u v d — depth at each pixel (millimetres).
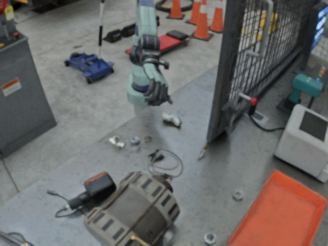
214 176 719
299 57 1326
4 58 1532
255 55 669
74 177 717
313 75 1096
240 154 780
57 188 685
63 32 4065
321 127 671
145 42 827
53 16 4922
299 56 1336
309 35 902
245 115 919
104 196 642
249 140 825
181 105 969
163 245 564
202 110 946
